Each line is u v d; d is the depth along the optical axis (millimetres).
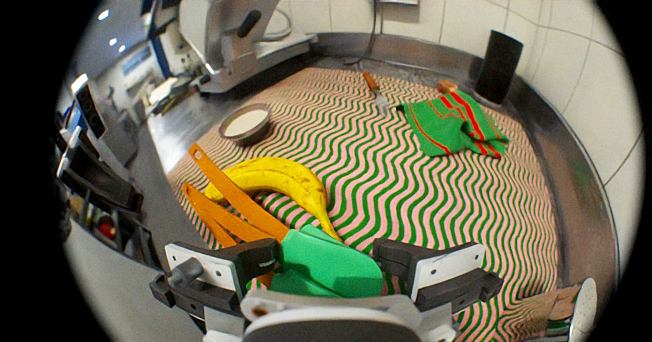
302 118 279
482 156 210
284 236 128
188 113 373
